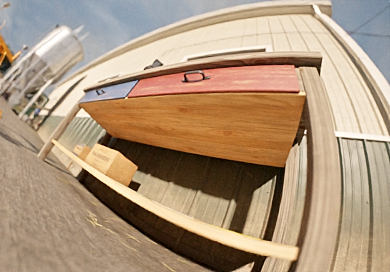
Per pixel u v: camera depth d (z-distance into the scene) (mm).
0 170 313
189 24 3339
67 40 4409
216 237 274
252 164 902
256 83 474
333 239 140
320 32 1373
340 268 266
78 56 5105
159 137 1110
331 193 194
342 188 501
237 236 257
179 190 1011
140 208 1035
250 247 230
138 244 576
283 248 197
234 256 605
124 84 993
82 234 381
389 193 278
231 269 553
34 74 3844
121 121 1179
